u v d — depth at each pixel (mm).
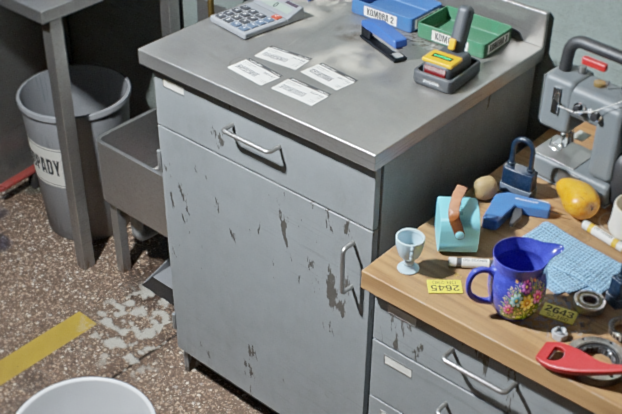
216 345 2536
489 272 1686
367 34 2194
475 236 1843
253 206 2184
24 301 2958
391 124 1923
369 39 2198
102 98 3224
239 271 2326
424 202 2075
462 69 2048
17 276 3052
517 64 2135
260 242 2223
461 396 1844
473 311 1749
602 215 1983
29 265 3096
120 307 2942
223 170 2200
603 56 1903
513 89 2194
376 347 1948
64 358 2766
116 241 3016
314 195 2034
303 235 2113
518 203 1973
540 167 2075
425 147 1989
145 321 2895
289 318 2275
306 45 2192
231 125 2100
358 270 2044
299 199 2070
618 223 1888
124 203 2851
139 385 2687
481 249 1892
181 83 2165
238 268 2323
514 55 2165
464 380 1820
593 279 1797
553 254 1694
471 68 2052
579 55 2166
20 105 2965
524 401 1740
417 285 1805
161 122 2277
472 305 1762
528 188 2006
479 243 1907
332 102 1990
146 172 2707
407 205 2024
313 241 2099
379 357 1955
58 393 2178
